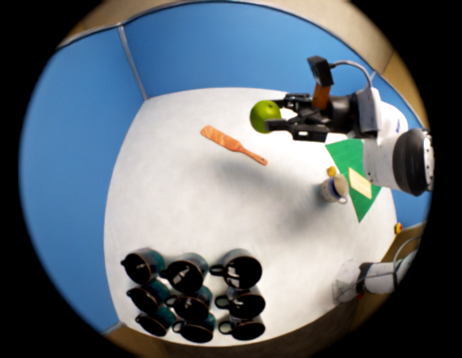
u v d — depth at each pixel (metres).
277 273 0.269
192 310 0.185
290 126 0.168
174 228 0.332
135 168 0.420
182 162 0.436
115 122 0.407
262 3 0.191
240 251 0.270
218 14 0.269
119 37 0.213
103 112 0.316
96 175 0.304
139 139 0.489
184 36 0.359
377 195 0.365
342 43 0.254
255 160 0.442
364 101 0.084
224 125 0.525
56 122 0.100
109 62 0.246
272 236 0.327
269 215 0.358
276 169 0.433
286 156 0.461
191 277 0.259
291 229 0.335
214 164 0.435
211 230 0.336
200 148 0.466
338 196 0.297
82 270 0.109
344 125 0.135
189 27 0.317
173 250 0.300
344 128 0.139
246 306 0.202
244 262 0.286
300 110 0.177
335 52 0.340
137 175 0.406
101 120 0.314
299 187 0.401
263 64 0.544
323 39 0.295
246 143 0.482
